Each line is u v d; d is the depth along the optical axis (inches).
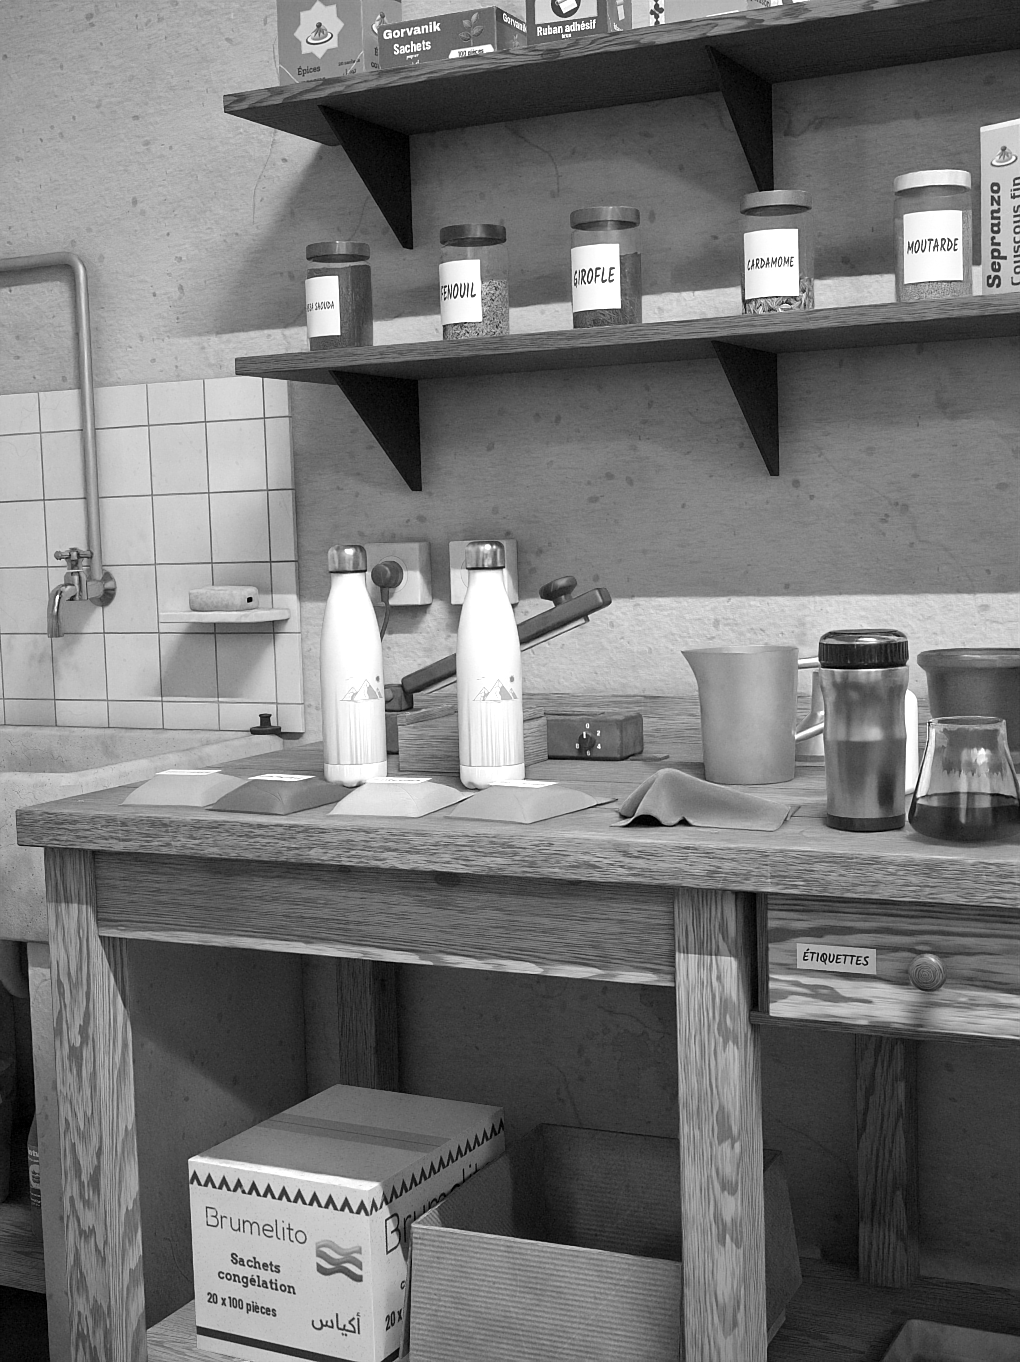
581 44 80.27
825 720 64.69
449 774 82.24
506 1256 72.69
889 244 84.87
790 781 76.68
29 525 108.55
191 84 101.17
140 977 89.98
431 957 69.51
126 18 102.70
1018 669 75.78
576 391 92.54
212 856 71.77
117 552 105.83
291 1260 78.55
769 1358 78.80
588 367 92.13
